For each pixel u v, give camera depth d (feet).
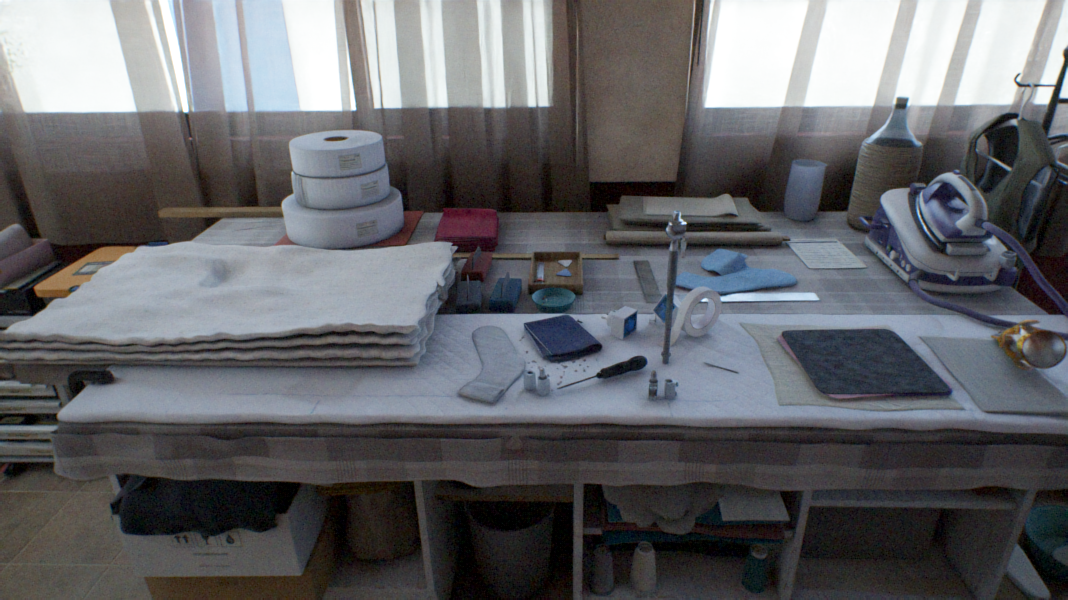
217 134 6.950
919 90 6.577
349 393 3.916
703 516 4.490
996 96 6.642
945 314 4.849
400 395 3.890
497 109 6.862
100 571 6.463
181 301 4.683
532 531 5.687
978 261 5.037
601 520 4.783
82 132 6.982
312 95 6.825
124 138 7.055
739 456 3.691
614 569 5.312
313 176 6.057
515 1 6.301
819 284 5.333
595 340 4.301
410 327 4.032
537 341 4.371
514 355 4.246
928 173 6.889
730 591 5.111
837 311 4.911
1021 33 6.398
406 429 3.734
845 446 3.627
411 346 4.156
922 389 3.806
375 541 5.361
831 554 5.348
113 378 4.070
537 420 3.685
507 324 4.650
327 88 6.821
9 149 7.160
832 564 5.329
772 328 4.531
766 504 4.547
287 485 5.021
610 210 6.766
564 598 6.100
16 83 6.720
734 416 3.662
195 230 7.388
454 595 6.147
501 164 7.119
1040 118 6.588
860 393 3.783
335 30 6.587
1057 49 6.321
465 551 6.611
